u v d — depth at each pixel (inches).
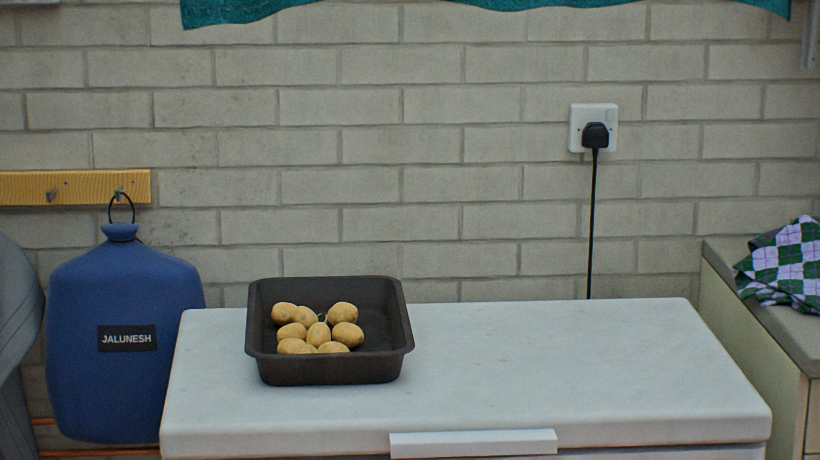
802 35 104.88
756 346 96.71
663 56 104.61
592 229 105.98
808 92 106.30
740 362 100.27
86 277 100.43
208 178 104.66
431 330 95.75
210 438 81.78
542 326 96.52
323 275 107.58
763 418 84.18
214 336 94.56
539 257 108.51
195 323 96.77
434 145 105.26
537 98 104.81
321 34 102.17
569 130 105.25
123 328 101.04
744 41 104.76
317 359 86.00
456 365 90.13
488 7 43.34
